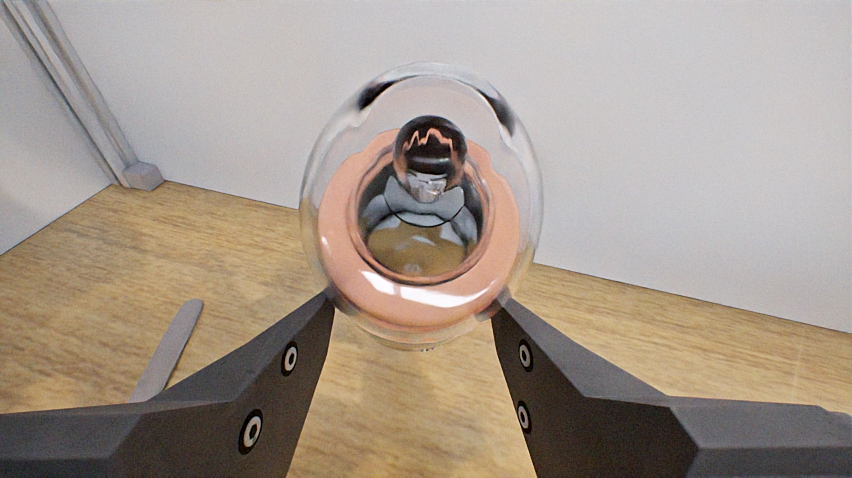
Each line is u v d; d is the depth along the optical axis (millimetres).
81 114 273
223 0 208
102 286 245
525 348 94
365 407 196
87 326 223
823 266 218
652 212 224
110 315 229
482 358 220
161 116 280
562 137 208
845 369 226
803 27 151
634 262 253
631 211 228
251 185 305
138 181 311
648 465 54
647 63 174
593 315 246
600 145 206
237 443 70
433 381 208
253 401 74
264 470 80
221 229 289
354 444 183
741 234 219
